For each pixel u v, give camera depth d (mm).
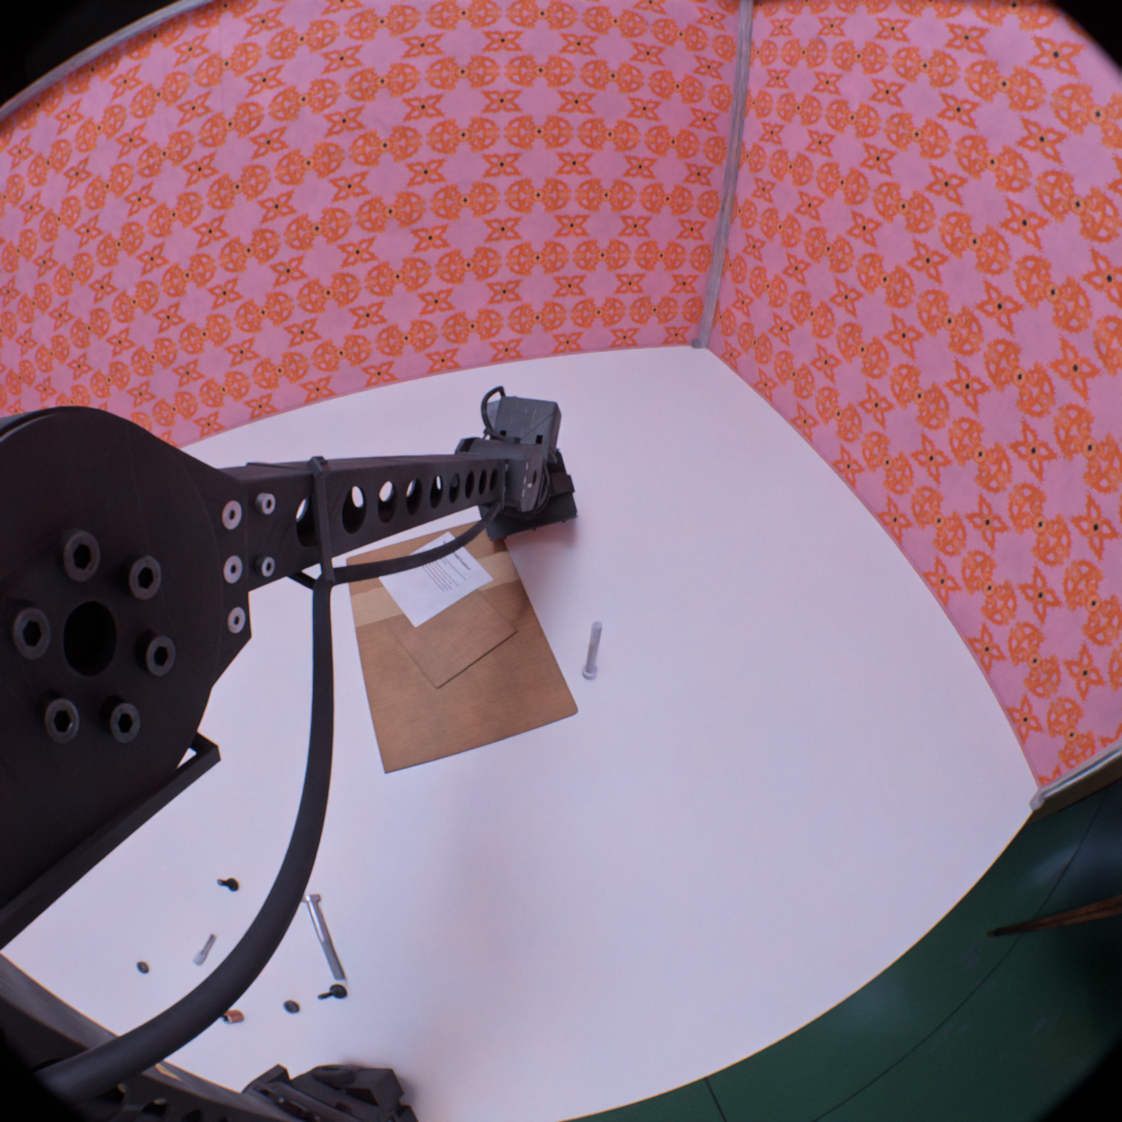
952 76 184
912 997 596
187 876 310
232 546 86
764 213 687
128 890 269
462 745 450
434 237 694
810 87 412
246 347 706
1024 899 674
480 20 374
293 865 70
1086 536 298
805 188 564
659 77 521
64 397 539
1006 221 263
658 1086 216
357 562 595
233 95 327
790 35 355
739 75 509
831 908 329
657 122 602
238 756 416
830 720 469
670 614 562
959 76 174
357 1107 140
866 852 363
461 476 281
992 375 393
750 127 593
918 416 544
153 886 286
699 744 459
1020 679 418
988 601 476
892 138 349
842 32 270
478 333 874
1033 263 257
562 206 713
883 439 626
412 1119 169
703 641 539
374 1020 254
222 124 362
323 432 790
